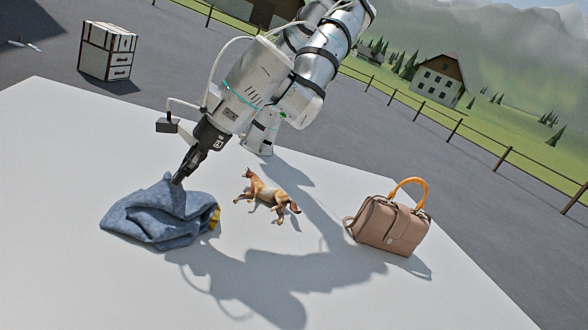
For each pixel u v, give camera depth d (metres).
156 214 0.686
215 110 0.623
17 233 0.562
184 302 0.574
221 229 0.798
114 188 0.773
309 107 0.727
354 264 0.897
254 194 0.952
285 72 0.624
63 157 0.800
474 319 0.895
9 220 0.579
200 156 0.652
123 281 0.563
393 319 0.759
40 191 0.670
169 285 0.593
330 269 0.833
